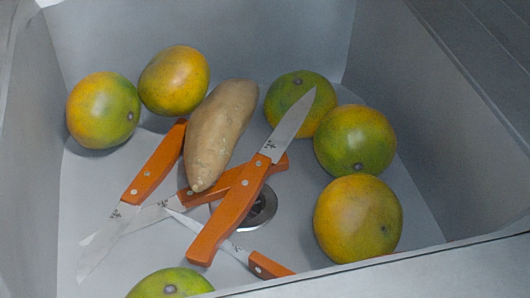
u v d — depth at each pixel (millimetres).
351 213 456
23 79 490
